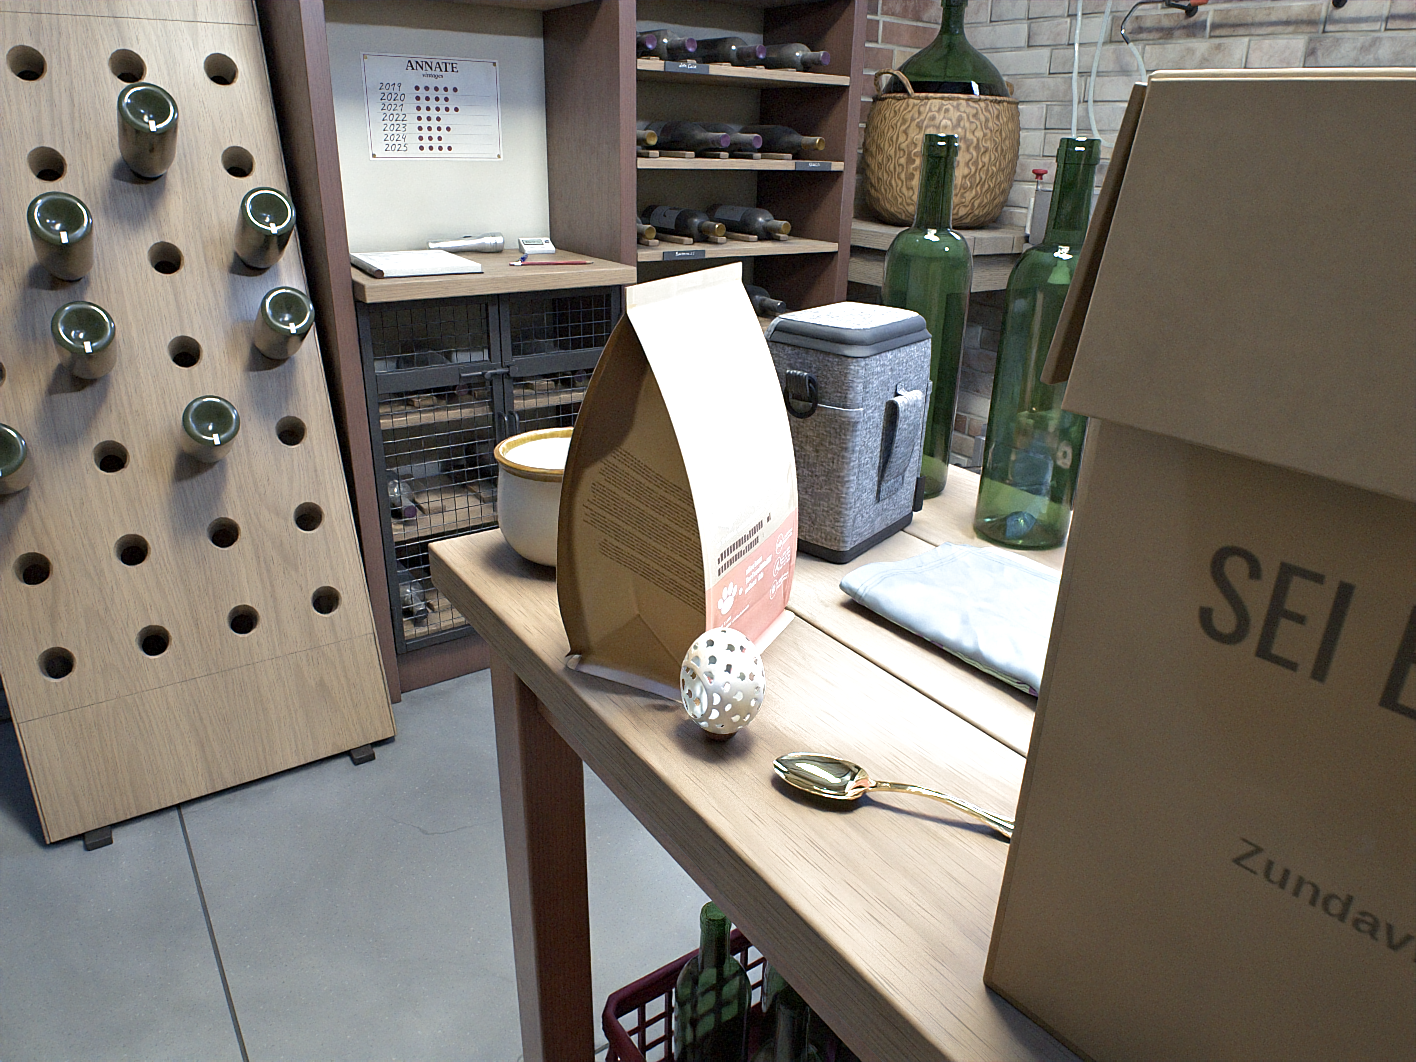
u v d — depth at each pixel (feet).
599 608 1.751
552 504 2.075
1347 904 0.775
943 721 1.672
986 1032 1.078
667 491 1.588
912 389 2.309
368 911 4.861
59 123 4.988
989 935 1.215
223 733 5.598
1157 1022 0.952
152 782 5.393
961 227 8.053
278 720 5.772
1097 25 7.819
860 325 2.120
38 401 5.003
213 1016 4.224
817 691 1.753
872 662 1.871
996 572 2.140
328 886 5.012
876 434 2.217
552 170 7.094
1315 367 0.658
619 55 6.033
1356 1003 0.786
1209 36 7.110
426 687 6.863
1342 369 0.645
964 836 1.392
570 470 1.668
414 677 6.781
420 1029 4.218
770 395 1.822
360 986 4.423
